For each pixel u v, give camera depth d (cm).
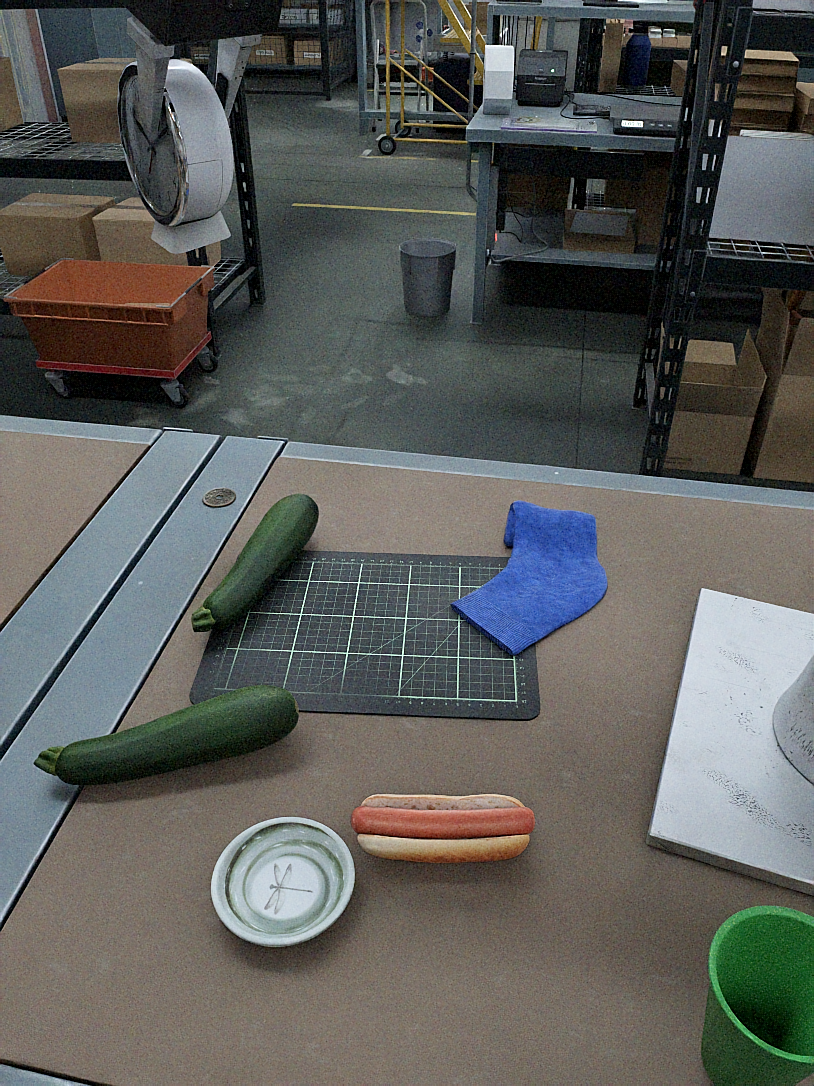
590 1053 50.6
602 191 530.7
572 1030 51.7
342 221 477.6
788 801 63.2
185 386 315.6
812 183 212.4
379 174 561.0
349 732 70.5
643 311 374.4
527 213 398.9
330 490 99.1
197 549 90.3
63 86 304.9
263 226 470.6
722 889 59.2
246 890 58.2
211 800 65.1
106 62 312.8
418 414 298.6
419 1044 51.0
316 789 66.0
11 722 71.2
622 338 351.1
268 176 557.4
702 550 90.2
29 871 60.3
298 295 387.8
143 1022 51.9
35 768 67.4
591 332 355.7
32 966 54.6
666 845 61.1
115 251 340.6
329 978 54.2
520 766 67.8
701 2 227.1
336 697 73.3
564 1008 52.7
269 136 655.0
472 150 319.2
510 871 60.4
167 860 60.9
